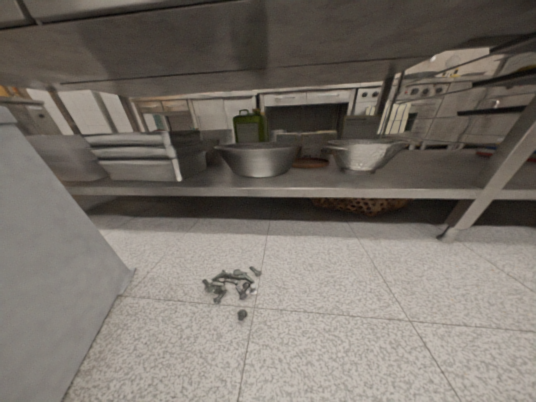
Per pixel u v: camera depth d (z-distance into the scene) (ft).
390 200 2.277
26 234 0.856
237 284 1.447
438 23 1.355
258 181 1.977
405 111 5.935
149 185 1.973
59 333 0.906
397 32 1.468
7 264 0.760
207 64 2.034
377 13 1.205
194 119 7.294
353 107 6.382
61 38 1.376
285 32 1.405
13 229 0.809
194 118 7.272
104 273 1.303
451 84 5.623
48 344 0.847
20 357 0.736
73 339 0.970
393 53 1.907
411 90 5.825
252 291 1.364
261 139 2.900
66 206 1.110
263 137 2.901
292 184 1.832
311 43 1.608
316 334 1.109
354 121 2.794
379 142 2.258
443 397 0.837
